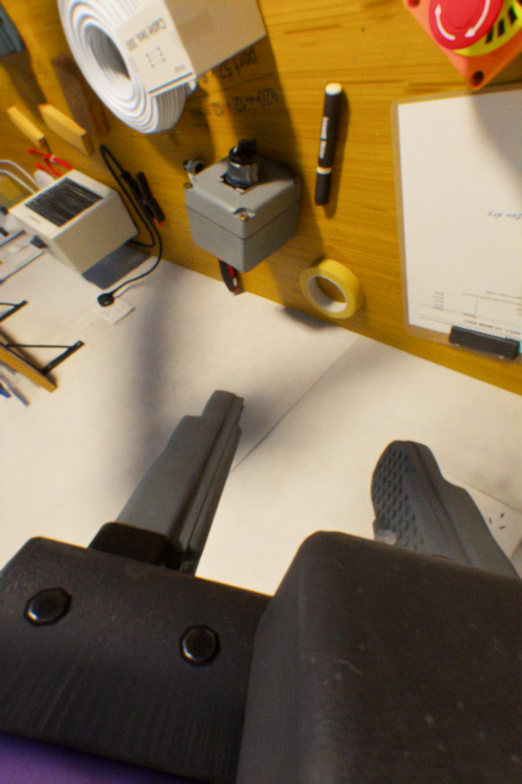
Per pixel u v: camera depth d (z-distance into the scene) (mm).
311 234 550
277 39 364
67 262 863
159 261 918
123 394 745
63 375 828
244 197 449
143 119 500
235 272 776
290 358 688
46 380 780
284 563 488
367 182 423
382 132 369
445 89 309
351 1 303
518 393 533
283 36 358
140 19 328
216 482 83
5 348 744
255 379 680
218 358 735
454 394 564
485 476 486
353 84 351
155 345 807
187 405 686
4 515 648
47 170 1016
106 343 855
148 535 63
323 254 568
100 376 794
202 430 98
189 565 86
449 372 587
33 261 1201
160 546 62
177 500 73
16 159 1124
